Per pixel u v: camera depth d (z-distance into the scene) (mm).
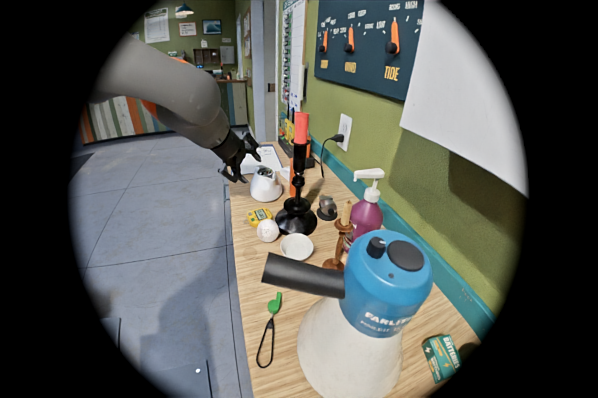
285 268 238
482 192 349
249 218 594
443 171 427
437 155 436
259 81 2950
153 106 346
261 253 516
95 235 1644
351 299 226
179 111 331
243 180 613
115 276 1348
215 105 384
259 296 422
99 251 1507
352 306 228
